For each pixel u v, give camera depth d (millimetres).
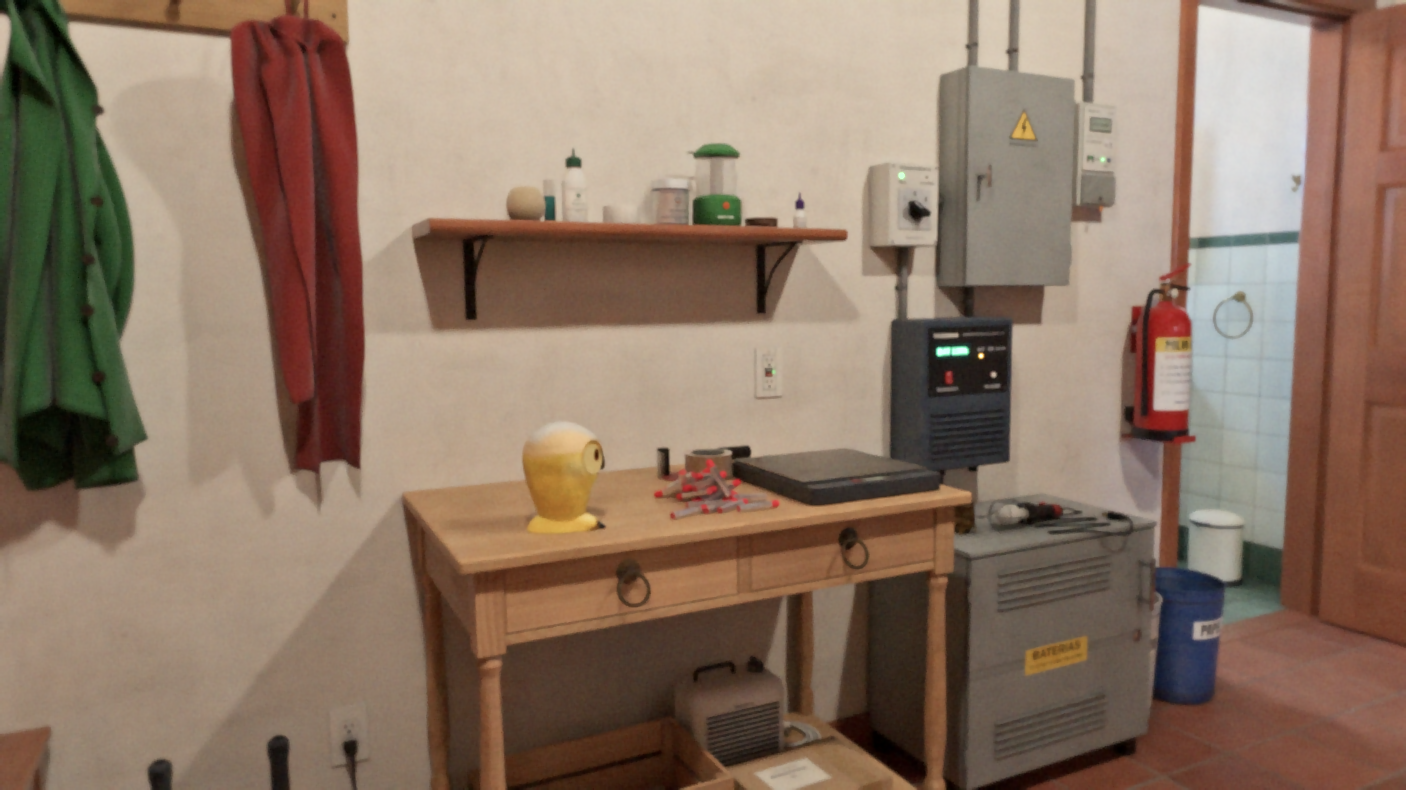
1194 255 3959
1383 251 3065
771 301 2199
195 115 1641
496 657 1421
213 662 1727
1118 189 2687
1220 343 3875
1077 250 2634
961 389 2318
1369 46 3059
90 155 1458
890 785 1835
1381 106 3039
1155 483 2865
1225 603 3511
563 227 1752
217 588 1719
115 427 1482
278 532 1758
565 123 1940
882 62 2284
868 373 2343
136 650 1669
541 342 1956
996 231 2345
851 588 2375
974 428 2351
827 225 2251
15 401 1394
